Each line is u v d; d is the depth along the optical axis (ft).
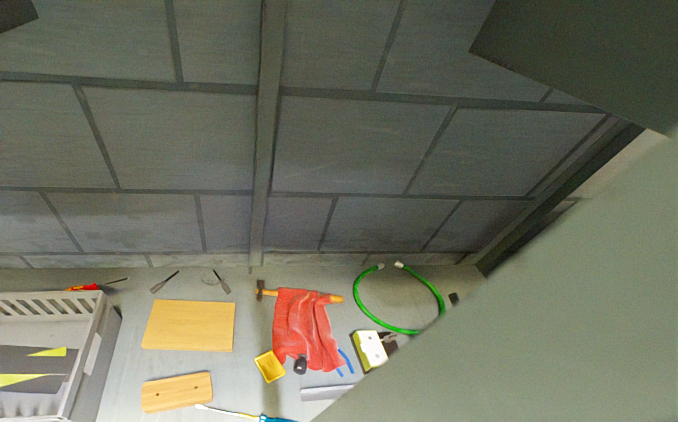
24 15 0.844
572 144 1.974
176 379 1.840
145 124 1.660
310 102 1.627
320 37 1.387
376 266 2.704
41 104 1.537
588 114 1.805
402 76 1.551
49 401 1.759
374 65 1.501
